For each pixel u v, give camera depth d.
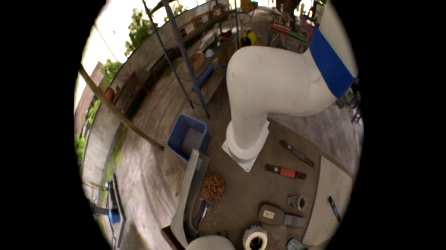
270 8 5.964
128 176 1.187
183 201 0.229
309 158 0.240
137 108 2.053
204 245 0.071
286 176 0.241
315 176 0.202
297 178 0.229
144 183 1.093
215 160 0.328
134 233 0.672
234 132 0.213
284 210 0.200
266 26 2.851
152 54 2.212
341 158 0.529
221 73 1.424
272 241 0.164
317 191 0.170
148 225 0.781
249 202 0.244
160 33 2.137
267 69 0.085
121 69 1.467
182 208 0.222
